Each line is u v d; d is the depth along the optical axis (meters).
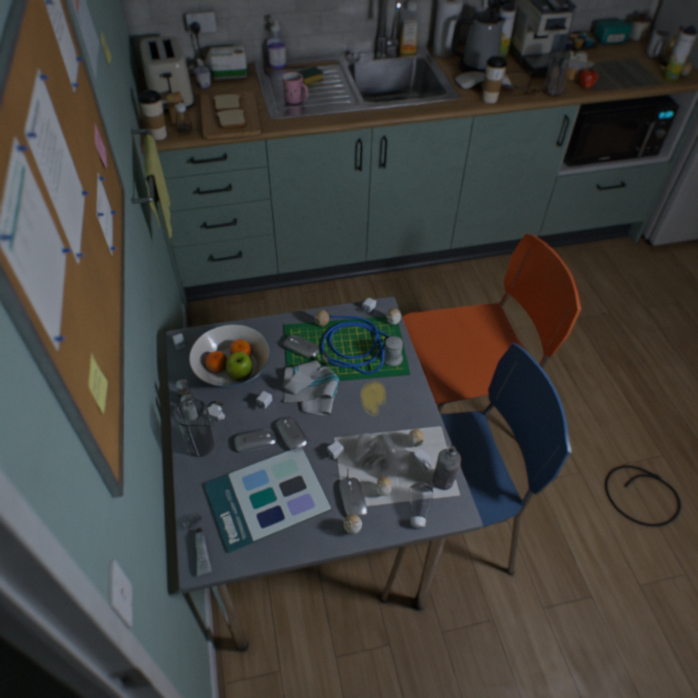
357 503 1.574
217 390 1.826
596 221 3.216
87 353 1.052
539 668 2.026
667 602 2.164
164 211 2.127
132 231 1.838
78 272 1.081
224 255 2.856
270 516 1.566
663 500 2.413
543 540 2.306
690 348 2.916
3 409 0.698
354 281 3.195
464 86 2.661
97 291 1.202
